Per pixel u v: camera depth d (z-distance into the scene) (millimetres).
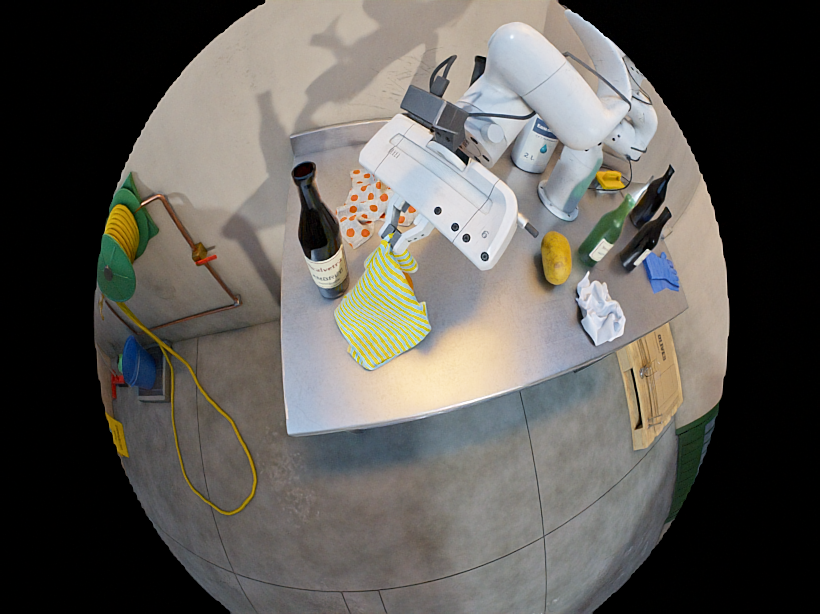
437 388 409
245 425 1124
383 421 386
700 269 936
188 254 722
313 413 378
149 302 812
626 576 669
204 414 1101
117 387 946
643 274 554
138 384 857
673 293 557
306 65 379
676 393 1176
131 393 995
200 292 930
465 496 1108
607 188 624
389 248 292
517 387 419
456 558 982
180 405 1085
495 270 493
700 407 897
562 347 449
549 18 262
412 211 506
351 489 1083
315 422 374
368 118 557
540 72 145
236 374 1210
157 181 405
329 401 387
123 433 811
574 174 469
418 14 316
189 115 319
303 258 470
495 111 217
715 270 693
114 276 352
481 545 1011
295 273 458
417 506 1079
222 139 448
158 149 320
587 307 463
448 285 473
